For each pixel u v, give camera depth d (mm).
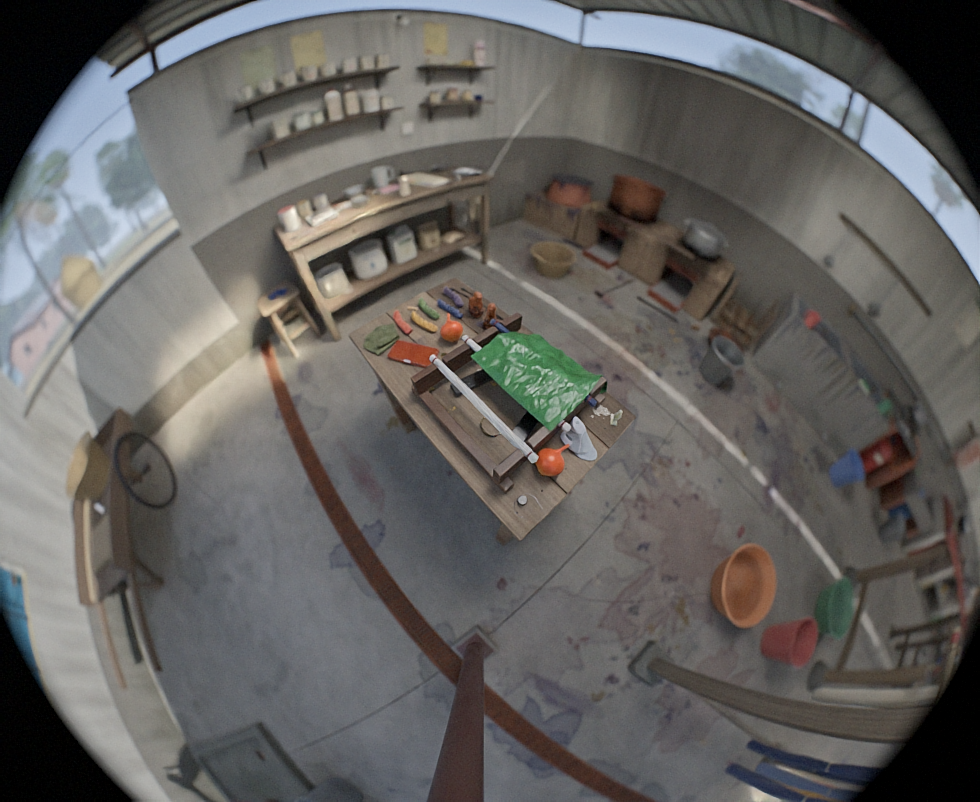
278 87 736
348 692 846
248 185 1105
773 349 1756
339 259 2034
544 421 675
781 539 1209
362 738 709
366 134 1392
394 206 1531
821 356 1376
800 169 993
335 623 1032
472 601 1147
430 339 935
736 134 1242
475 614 1115
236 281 1486
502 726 811
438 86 1357
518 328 911
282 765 456
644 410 1709
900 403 976
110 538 526
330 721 734
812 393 1570
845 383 1246
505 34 1133
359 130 1335
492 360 762
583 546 1288
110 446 884
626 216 2259
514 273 2424
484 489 684
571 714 836
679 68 1099
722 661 880
